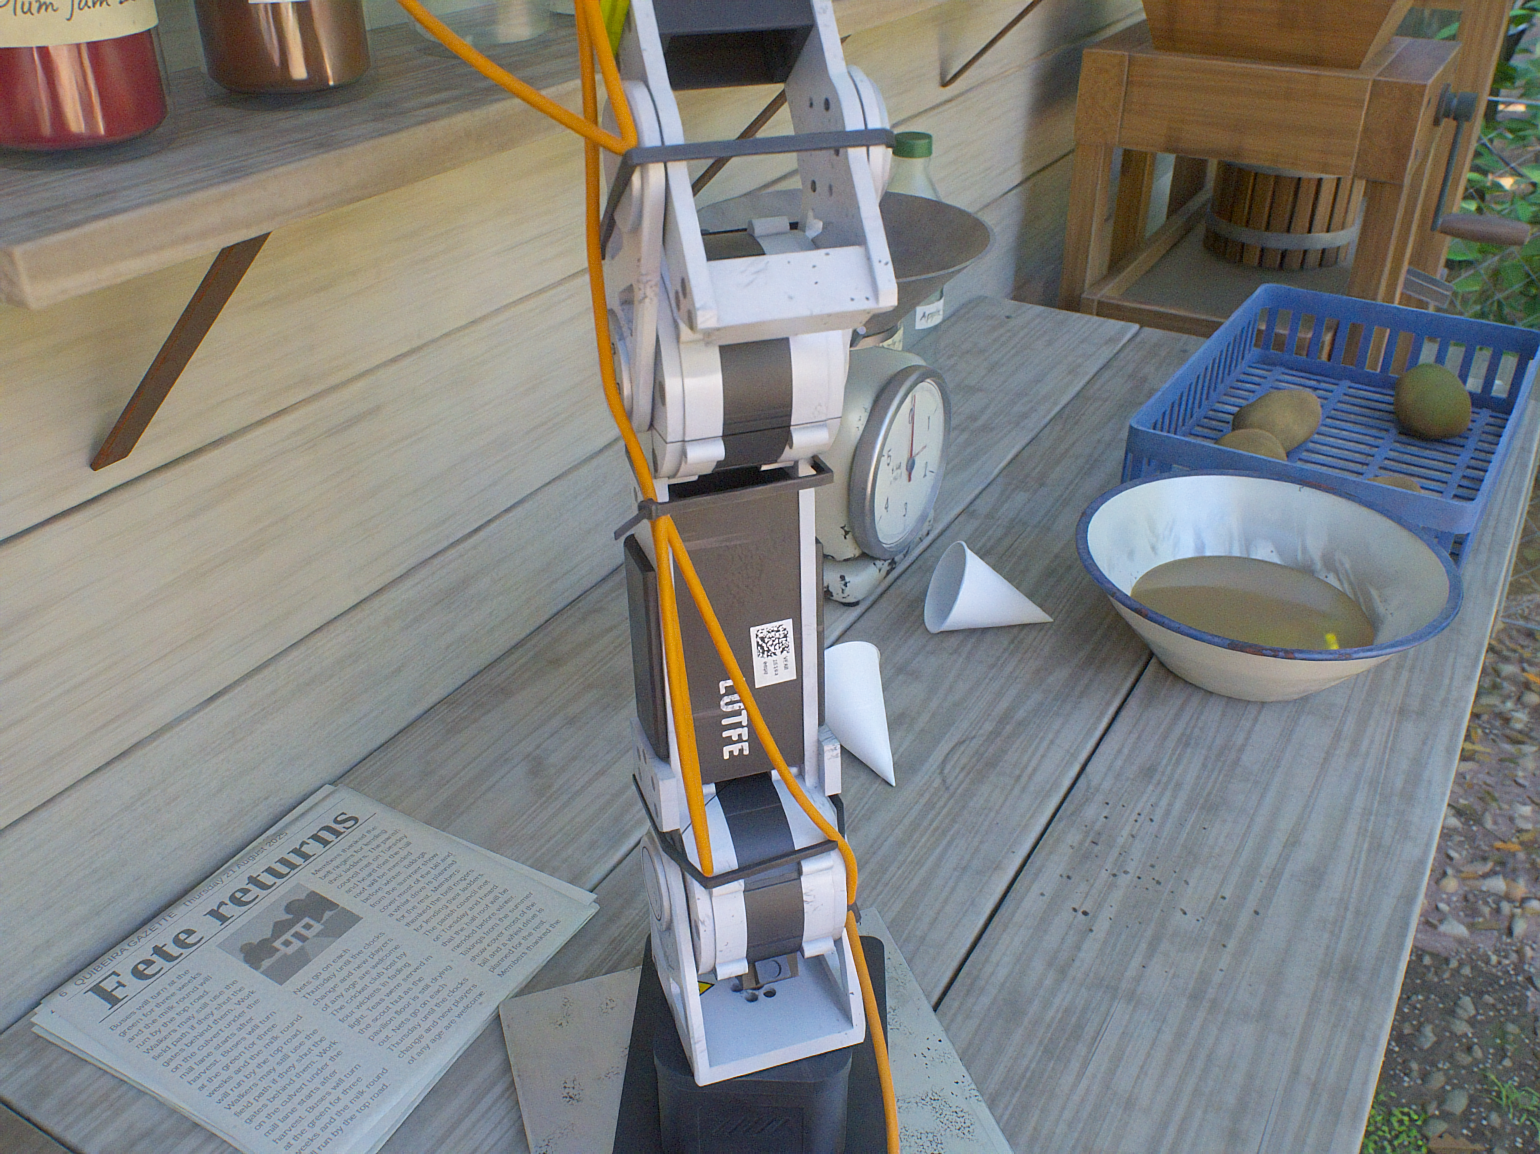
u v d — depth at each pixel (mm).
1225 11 1495
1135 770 899
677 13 419
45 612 682
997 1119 671
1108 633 1037
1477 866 2054
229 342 734
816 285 414
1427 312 1367
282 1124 662
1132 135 1590
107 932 768
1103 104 1591
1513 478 1254
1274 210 1823
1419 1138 1659
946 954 763
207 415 734
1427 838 843
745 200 1080
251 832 845
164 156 525
